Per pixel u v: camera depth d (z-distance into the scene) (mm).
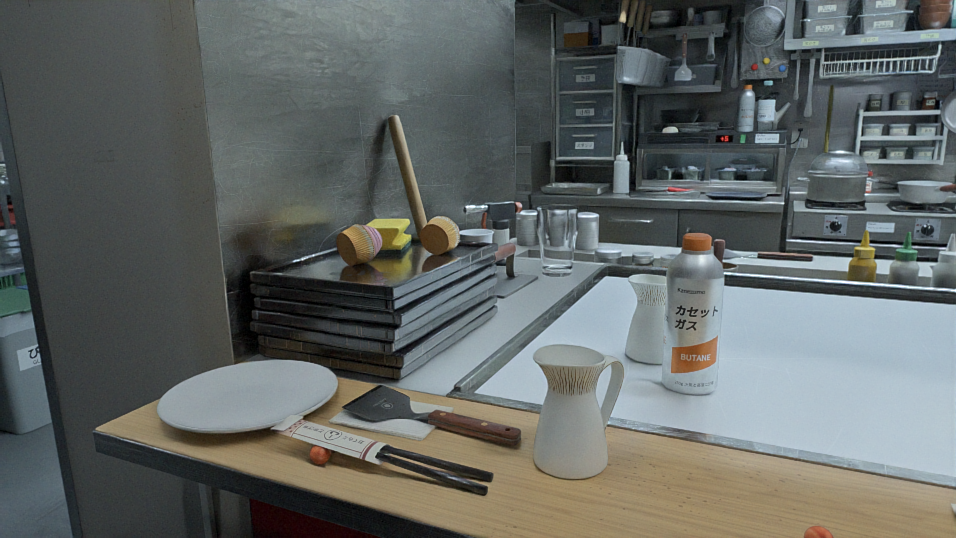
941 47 2574
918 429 712
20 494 2194
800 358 925
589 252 1680
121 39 909
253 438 724
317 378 852
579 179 3597
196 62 859
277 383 857
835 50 2955
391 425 738
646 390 829
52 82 992
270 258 1002
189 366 993
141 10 882
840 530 542
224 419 757
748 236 2697
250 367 886
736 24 3068
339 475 644
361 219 1212
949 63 2786
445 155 1491
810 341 993
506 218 1543
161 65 887
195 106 876
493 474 627
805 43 2684
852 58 2933
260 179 970
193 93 872
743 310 1157
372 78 1210
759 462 650
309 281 896
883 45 2874
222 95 893
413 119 1352
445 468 638
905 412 753
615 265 1499
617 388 669
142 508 1125
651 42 3285
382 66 1236
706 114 3245
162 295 986
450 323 993
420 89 1369
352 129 1166
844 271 1424
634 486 613
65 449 1189
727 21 3012
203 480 687
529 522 562
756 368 893
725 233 2733
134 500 1131
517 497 599
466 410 781
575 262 1567
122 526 1164
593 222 1697
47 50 981
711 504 582
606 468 645
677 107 3297
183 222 933
